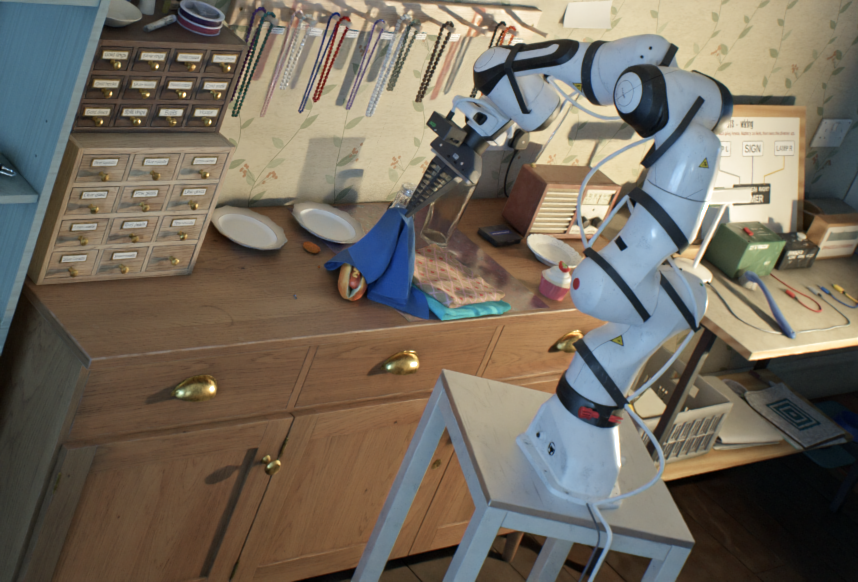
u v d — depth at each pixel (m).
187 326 3.073
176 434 3.125
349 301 3.360
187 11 3.060
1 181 2.823
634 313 2.909
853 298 4.370
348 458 3.496
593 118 4.142
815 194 4.971
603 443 2.981
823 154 4.878
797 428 4.856
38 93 2.826
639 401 4.521
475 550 2.920
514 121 3.284
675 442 4.405
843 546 4.837
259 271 3.347
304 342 3.186
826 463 5.241
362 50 3.548
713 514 4.755
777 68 4.505
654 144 2.953
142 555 3.263
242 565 3.460
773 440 4.733
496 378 3.688
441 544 3.873
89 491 3.077
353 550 3.672
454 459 3.720
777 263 4.355
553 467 2.997
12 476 3.088
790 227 4.571
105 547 3.186
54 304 2.990
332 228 3.608
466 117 3.403
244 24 3.293
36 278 3.024
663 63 2.948
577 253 3.870
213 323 3.112
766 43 4.414
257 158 3.532
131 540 3.220
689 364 4.052
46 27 2.806
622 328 3.000
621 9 3.985
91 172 2.965
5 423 3.104
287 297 3.291
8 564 3.101
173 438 3.126
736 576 4.512
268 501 3.399
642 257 2.883
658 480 3.115
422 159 3.845
